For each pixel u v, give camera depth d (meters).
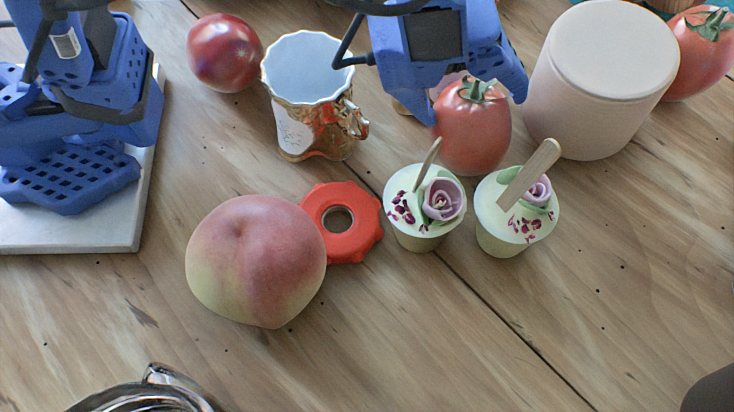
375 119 0.471
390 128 0.467
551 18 0.512
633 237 0.427
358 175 0.450
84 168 0.417
